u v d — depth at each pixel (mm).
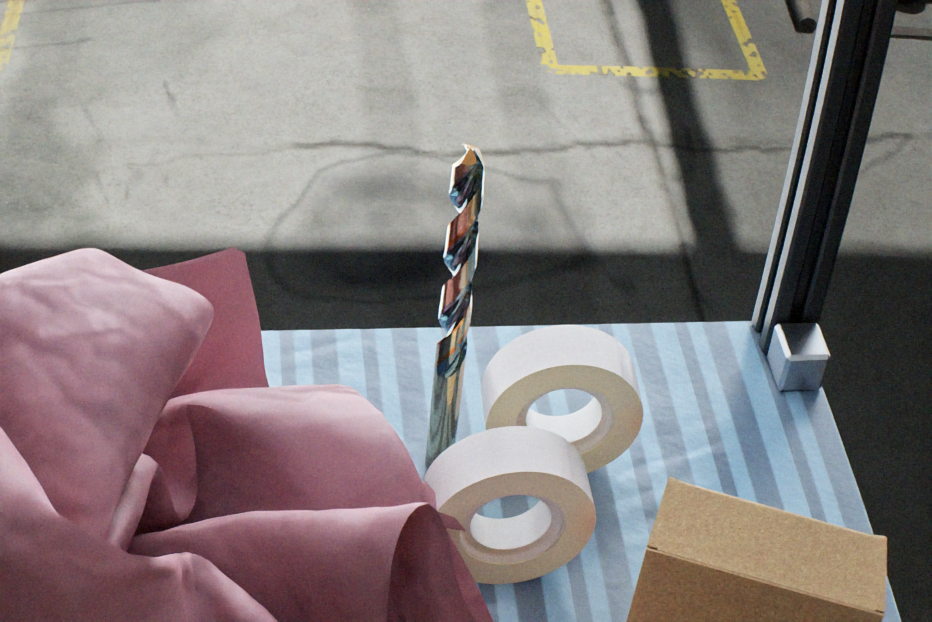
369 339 601
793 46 2164
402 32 2208
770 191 1914
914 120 2023
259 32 2220
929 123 2018
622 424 526
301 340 602
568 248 1846
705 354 586
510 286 1800
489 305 1777
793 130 2010
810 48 2160
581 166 1963
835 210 537
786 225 558
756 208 1890
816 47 512
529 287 1797
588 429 535
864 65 498
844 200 534
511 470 476
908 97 2065
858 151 520
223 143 2025
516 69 2130
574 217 1888
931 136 1995
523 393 519
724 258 1822
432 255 1842
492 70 2130
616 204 1904
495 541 506
